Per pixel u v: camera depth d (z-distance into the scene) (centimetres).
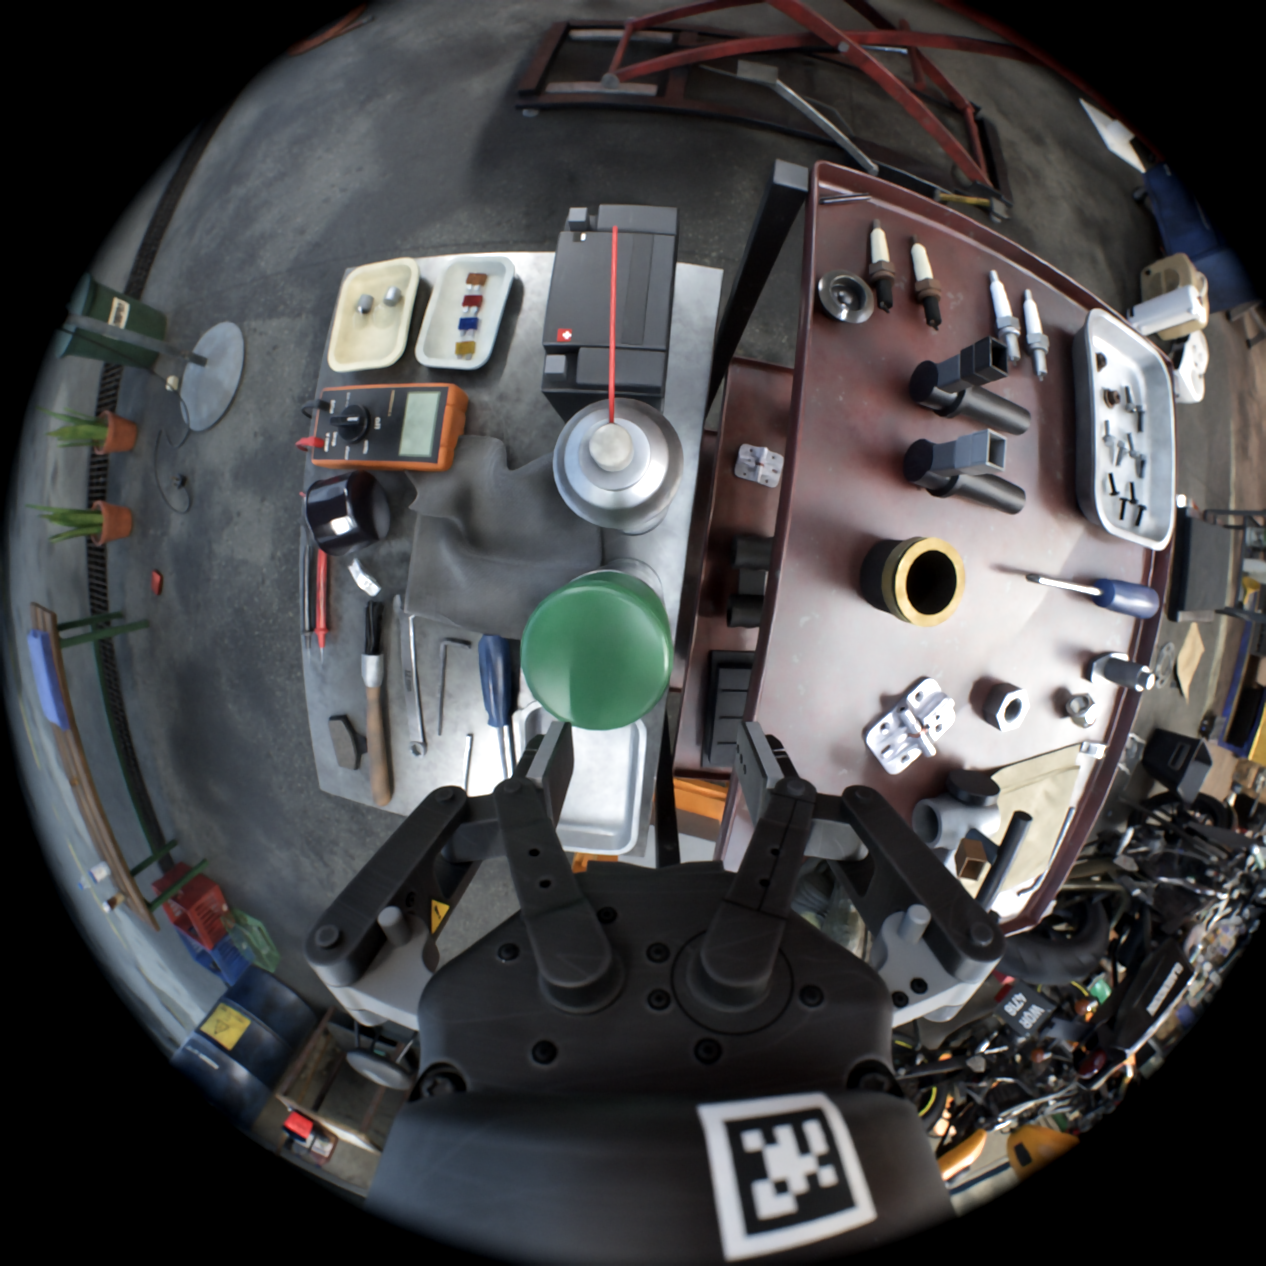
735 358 48.8
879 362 20.8
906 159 74.3
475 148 78.8
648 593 17.8
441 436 30.5
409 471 32.2
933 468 18.9
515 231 85.7
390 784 39.1
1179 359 85.3
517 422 33.8
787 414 51.5
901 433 21.6
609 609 15.2
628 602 15.2
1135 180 74.6
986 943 5.0
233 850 114.9
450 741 38.4
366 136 73.3
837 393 21.1
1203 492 103.7
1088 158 75.4
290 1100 71.8
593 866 8.1
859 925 19.5
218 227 72.9
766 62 74.2
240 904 120.9
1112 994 44.8
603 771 39.1
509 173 81.7
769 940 5.4
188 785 109.4
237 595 98.3
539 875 7.0
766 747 12.8
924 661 23.9
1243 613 84.6
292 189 74.6
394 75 67.1
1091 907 75.1
